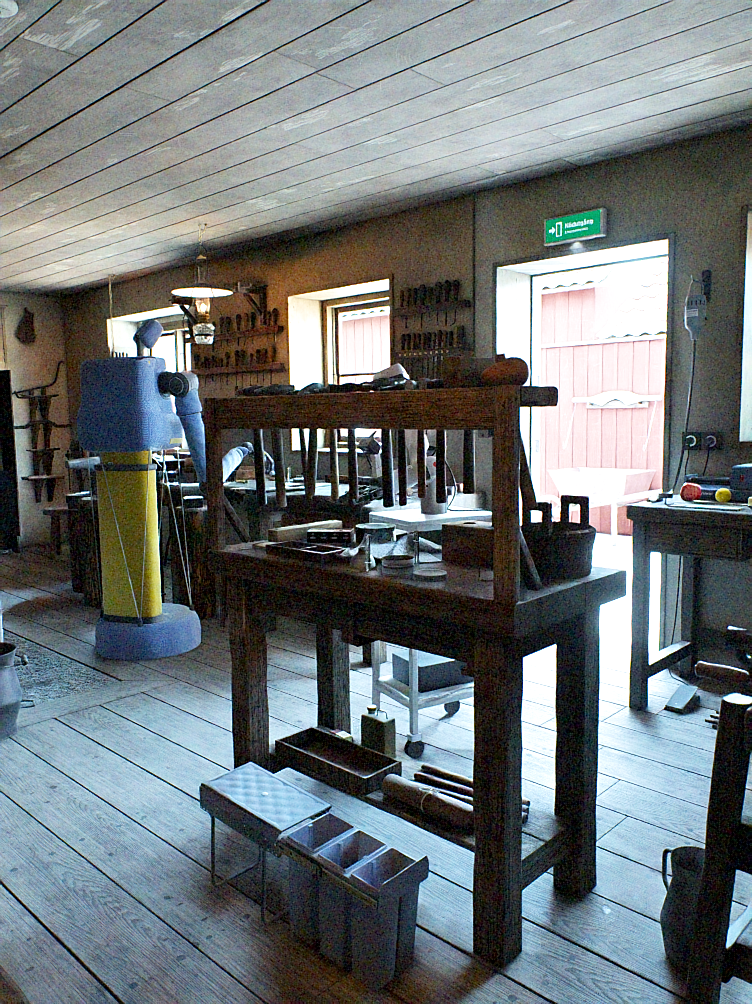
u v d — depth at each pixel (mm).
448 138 3487
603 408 7905
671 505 3148
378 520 2983
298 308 5579
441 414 1735
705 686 3590
